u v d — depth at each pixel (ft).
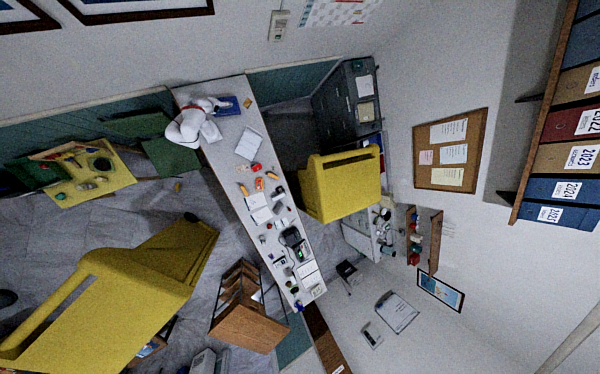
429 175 5.044
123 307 2.681
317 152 8.149
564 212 2.541
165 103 3.553
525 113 2.853
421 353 5.957
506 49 2.730
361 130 5.514
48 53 1.718
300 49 3.501
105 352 2.717
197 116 2.356
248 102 3.762
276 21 2.437
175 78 2.942
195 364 7.565
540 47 2.426
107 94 2.646
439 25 3.359
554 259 3.271
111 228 5.356
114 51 2.011
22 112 2.281
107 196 4.860
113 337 2.718
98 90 2.491
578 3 1.753
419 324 6.844
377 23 3.494
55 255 4.873
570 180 2.346
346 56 4.550
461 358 5.437
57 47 1.701
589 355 3.320
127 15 1.653
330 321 8.390
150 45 2.133
